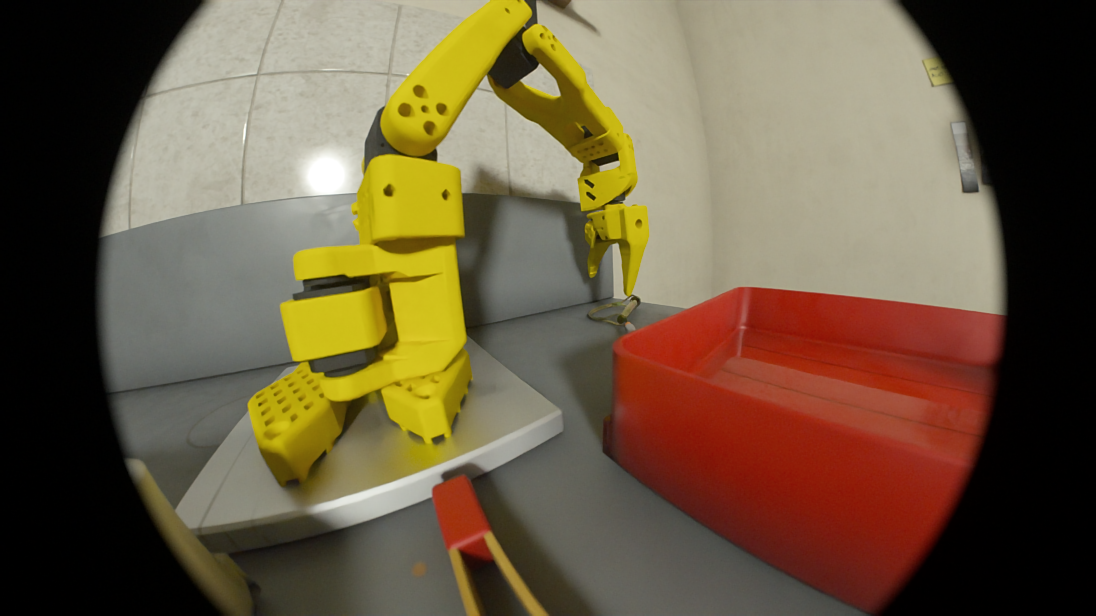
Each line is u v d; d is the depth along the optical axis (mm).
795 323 133
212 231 109
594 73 361
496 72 128
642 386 60
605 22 364
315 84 148
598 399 120
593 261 306
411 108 61
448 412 82
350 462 61
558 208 323
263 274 145
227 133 106
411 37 190
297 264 58
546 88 305
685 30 568
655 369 56
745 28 415
